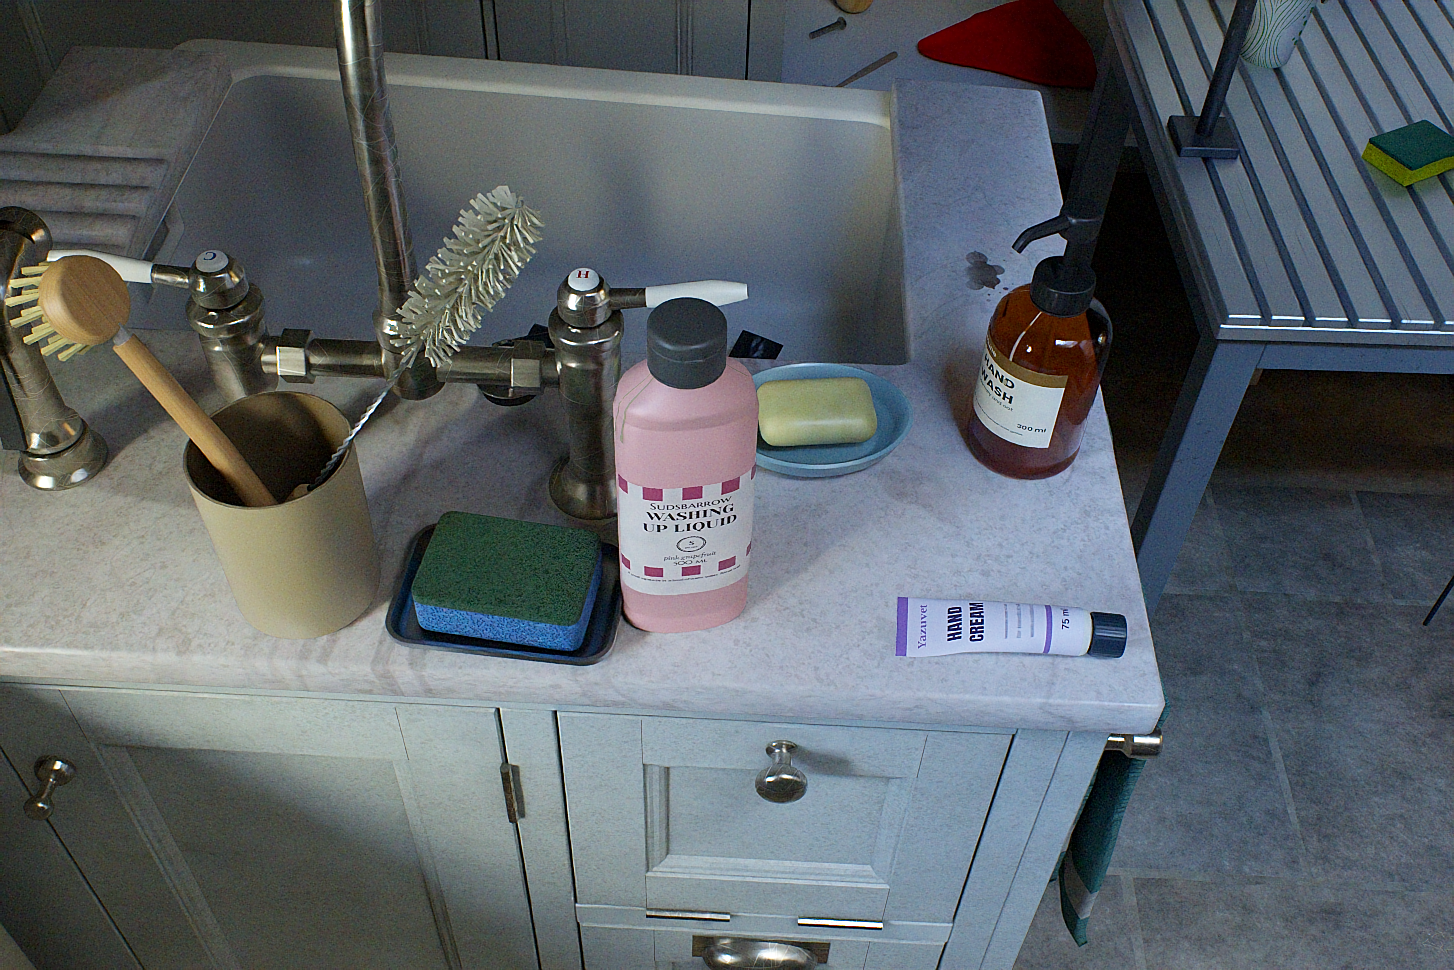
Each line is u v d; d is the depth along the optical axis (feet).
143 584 2.659
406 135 4.193
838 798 2.961
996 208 3.542
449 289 2.044
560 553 2.584
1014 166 3.669
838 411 2.858
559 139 4.153
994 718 2.577
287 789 3.034
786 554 2.751
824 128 4.039
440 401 3.016
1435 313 4.182
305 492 2.468
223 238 4.060
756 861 3.169
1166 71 5.037
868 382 3.002
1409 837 5.743
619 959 3.521
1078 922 3.680
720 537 2.424
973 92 3.907
